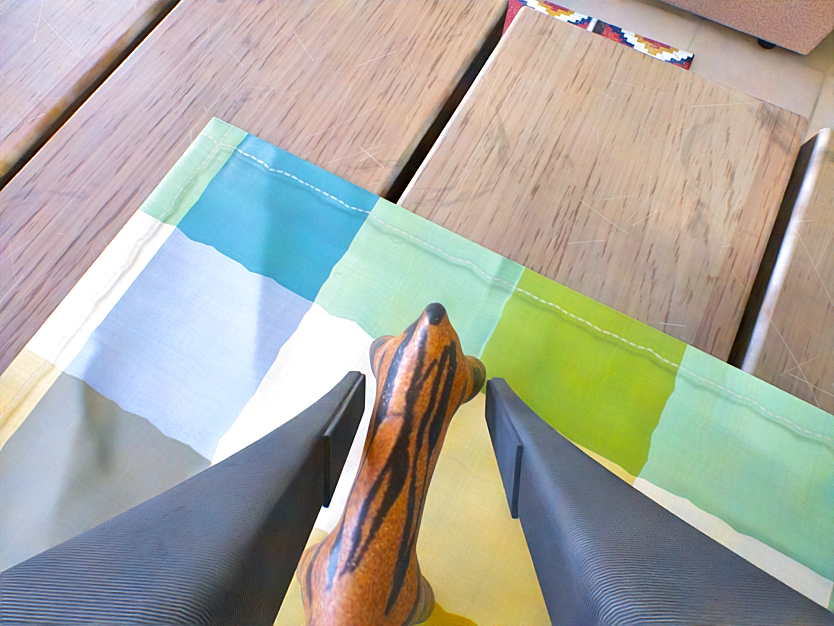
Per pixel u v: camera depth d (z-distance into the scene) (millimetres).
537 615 122
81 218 158
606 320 147
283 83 177
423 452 93
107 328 146
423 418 93
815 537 128
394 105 174
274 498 56
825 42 1159
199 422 137
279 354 143
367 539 87
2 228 157
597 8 1190
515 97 175
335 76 178
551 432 80
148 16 188
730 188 163
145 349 144
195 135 169
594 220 159
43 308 148
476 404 139
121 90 175
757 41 1156
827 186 164
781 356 145
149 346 144
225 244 155
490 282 151
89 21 186
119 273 151
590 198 162
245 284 150
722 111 174
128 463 133
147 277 151
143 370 142
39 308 148
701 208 161
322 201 160
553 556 55
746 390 141
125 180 163
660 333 146
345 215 158
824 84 1118
